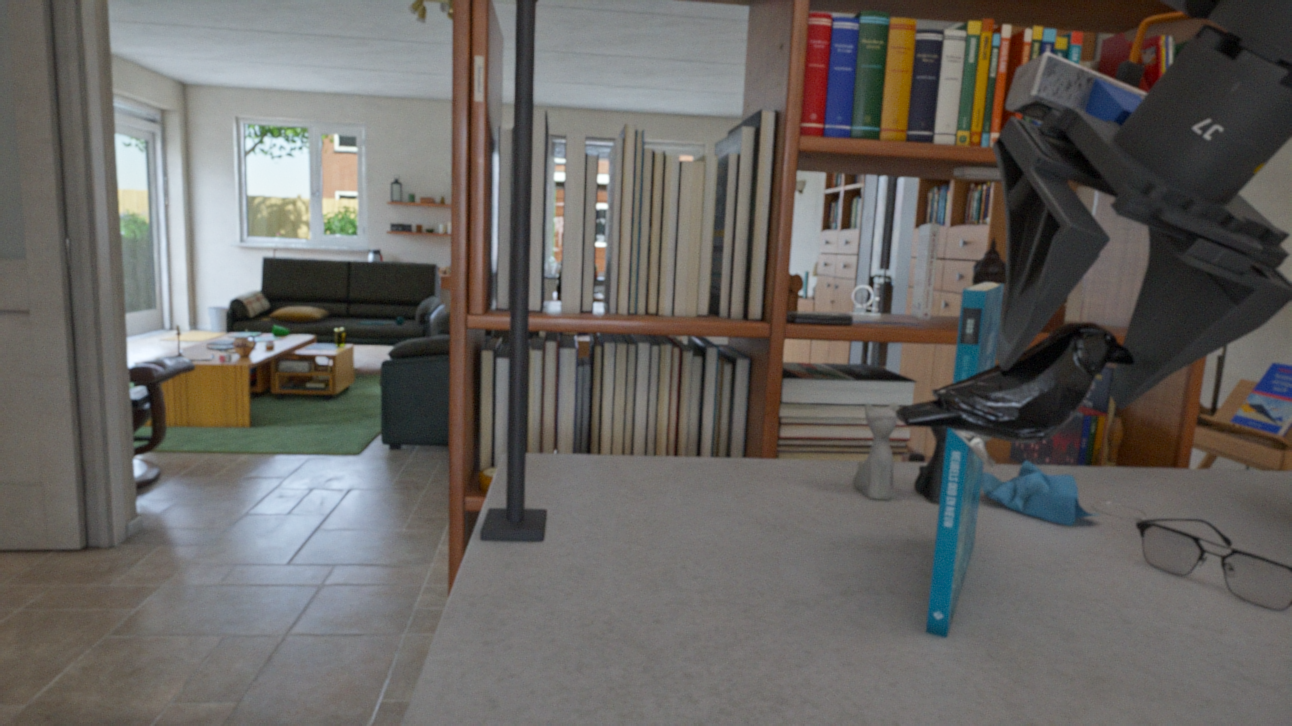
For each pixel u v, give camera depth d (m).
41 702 1.871
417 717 0.459
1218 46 0.318
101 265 2.646
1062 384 0.371
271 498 3.353
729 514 0.833
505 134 1.354
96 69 2.586
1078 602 0.655
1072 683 0.528
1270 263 0.337
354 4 5.102
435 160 8.624
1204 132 0.323
